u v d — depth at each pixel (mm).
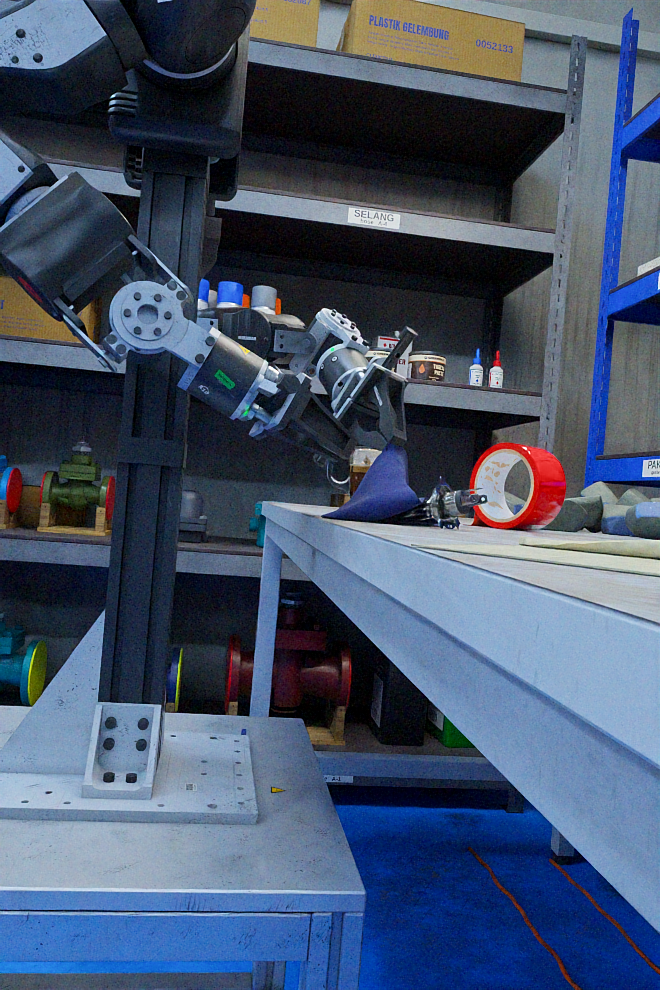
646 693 155
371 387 789
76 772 739
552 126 2156
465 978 1270
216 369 612
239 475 2384
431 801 2020
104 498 1968
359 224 1915
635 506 1010
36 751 734
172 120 699
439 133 2257
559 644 195
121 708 736
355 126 2258
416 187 2455
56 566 2309
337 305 2422
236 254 2359
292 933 577
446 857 1704
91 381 2301
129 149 830
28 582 2298
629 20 1873
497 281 2443
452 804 2011
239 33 649
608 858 183
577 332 2538
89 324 2127
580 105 1993
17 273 599
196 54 636
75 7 588
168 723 953
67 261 591
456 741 2094
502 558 321
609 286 1864
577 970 1319
